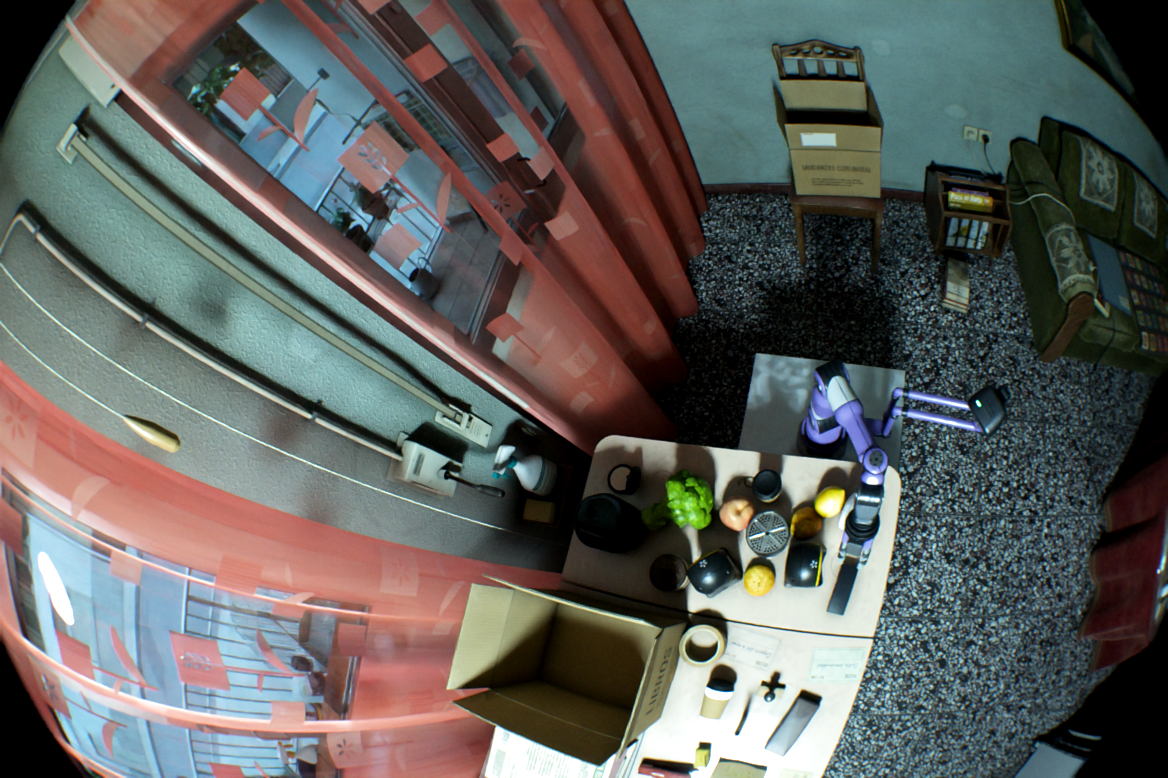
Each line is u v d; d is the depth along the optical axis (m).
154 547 0.380
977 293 1.550
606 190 1.486
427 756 0.842
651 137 1.644
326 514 0.851
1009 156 1.230
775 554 0.934
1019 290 1.425
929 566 1.302
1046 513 1.064
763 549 0.927
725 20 1.392
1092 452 0.971
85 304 0.369
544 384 1.283
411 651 0.885
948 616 1.173
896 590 1.334
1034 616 0.915
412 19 0.878
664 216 1.958
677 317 2.164
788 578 0.837
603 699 0.981
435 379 1.116
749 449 1.274
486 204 0.896
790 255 2.070
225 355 0.644
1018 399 1.307
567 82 1.113
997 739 0.715
